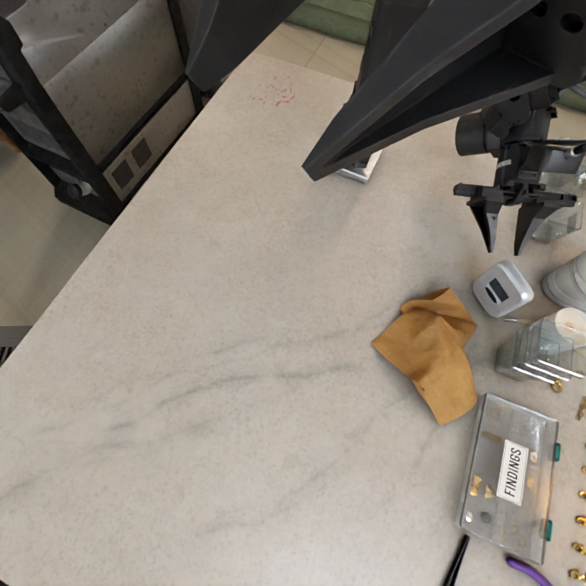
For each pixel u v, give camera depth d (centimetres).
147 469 46.6
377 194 64.3
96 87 103.6
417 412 49.6
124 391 50.4
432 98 10.7
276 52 195.0
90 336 53.5
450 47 8.0
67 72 93.9
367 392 50.7
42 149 118.9
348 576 42.3
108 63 103.8
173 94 134.8
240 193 64.1
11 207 153.3
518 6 7.4
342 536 43.8
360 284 57.3
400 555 43.1
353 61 192.7
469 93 10.6
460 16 7.8
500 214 62.9
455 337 48.0
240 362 52.2
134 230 60.9
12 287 138.6
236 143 68.8
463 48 8.1
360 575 42.3
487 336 54.0
